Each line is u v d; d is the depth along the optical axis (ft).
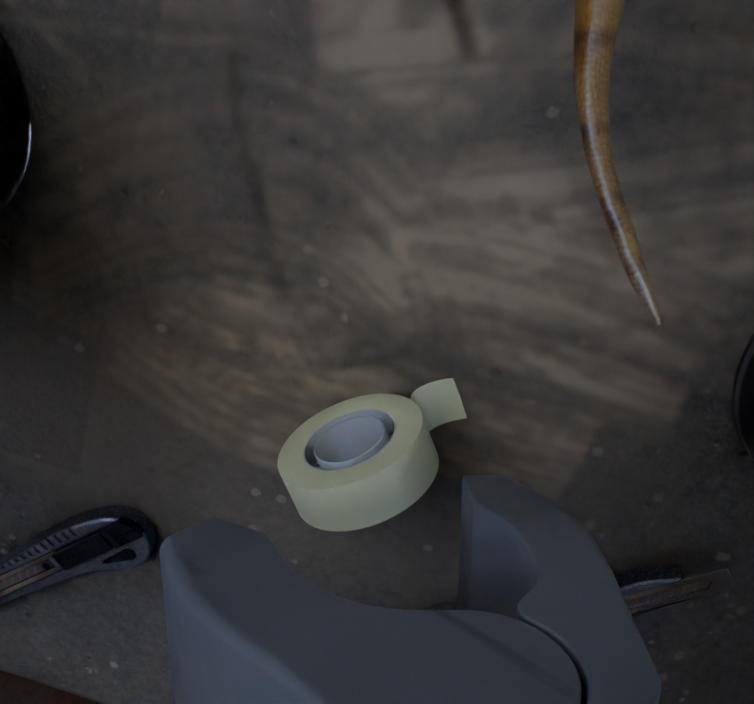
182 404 1.303
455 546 1.360
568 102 1.023
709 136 1.019
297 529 1.389
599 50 0.730
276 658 0.658
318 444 1.197
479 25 0.995
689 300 1.115
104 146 1.129
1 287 1.252
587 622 0.690
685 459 1.229
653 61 0.989
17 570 1.472
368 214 1.121
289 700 0.644
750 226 1.060
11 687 1.727
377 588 1.424
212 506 1.391
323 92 1.057
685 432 1.208
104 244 1.196
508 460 1.271
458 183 1.085
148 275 1.209
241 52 1.048
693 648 1.391
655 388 1.181
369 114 1.062
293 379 1.257
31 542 1.458
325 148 1.089
